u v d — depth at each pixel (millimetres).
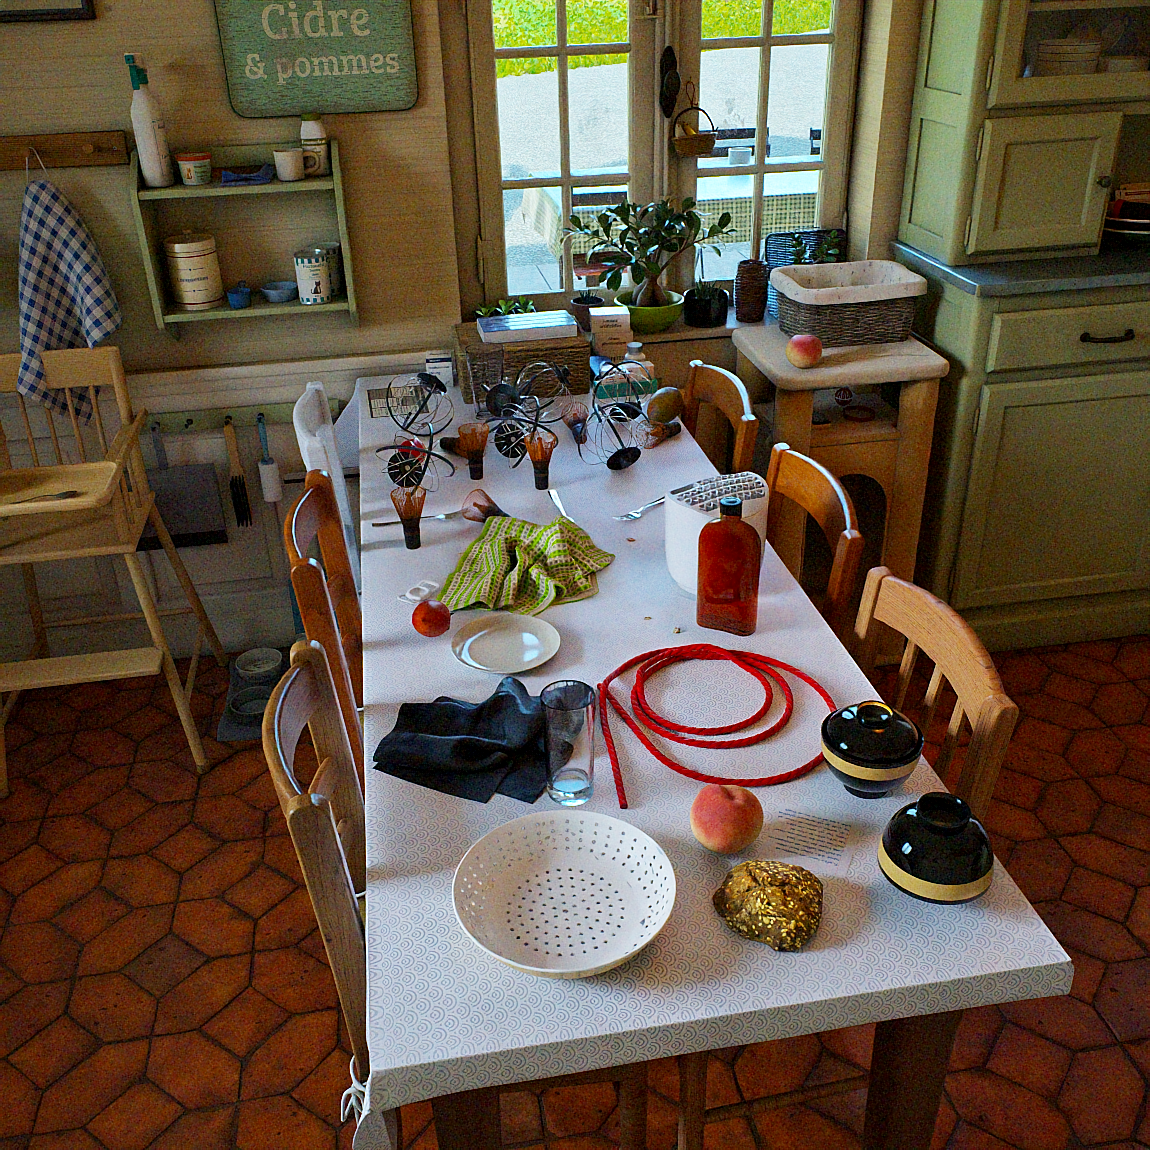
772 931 1175
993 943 1174
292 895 2340
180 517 2904
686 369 3001
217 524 2935
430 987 1146
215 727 2866
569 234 2961
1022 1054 1953
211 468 2857
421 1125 1869
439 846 1327
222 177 2501
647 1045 1101
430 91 2602
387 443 2445
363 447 2426
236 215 2660
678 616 1771
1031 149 2565
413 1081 1068
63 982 2158
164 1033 2047
